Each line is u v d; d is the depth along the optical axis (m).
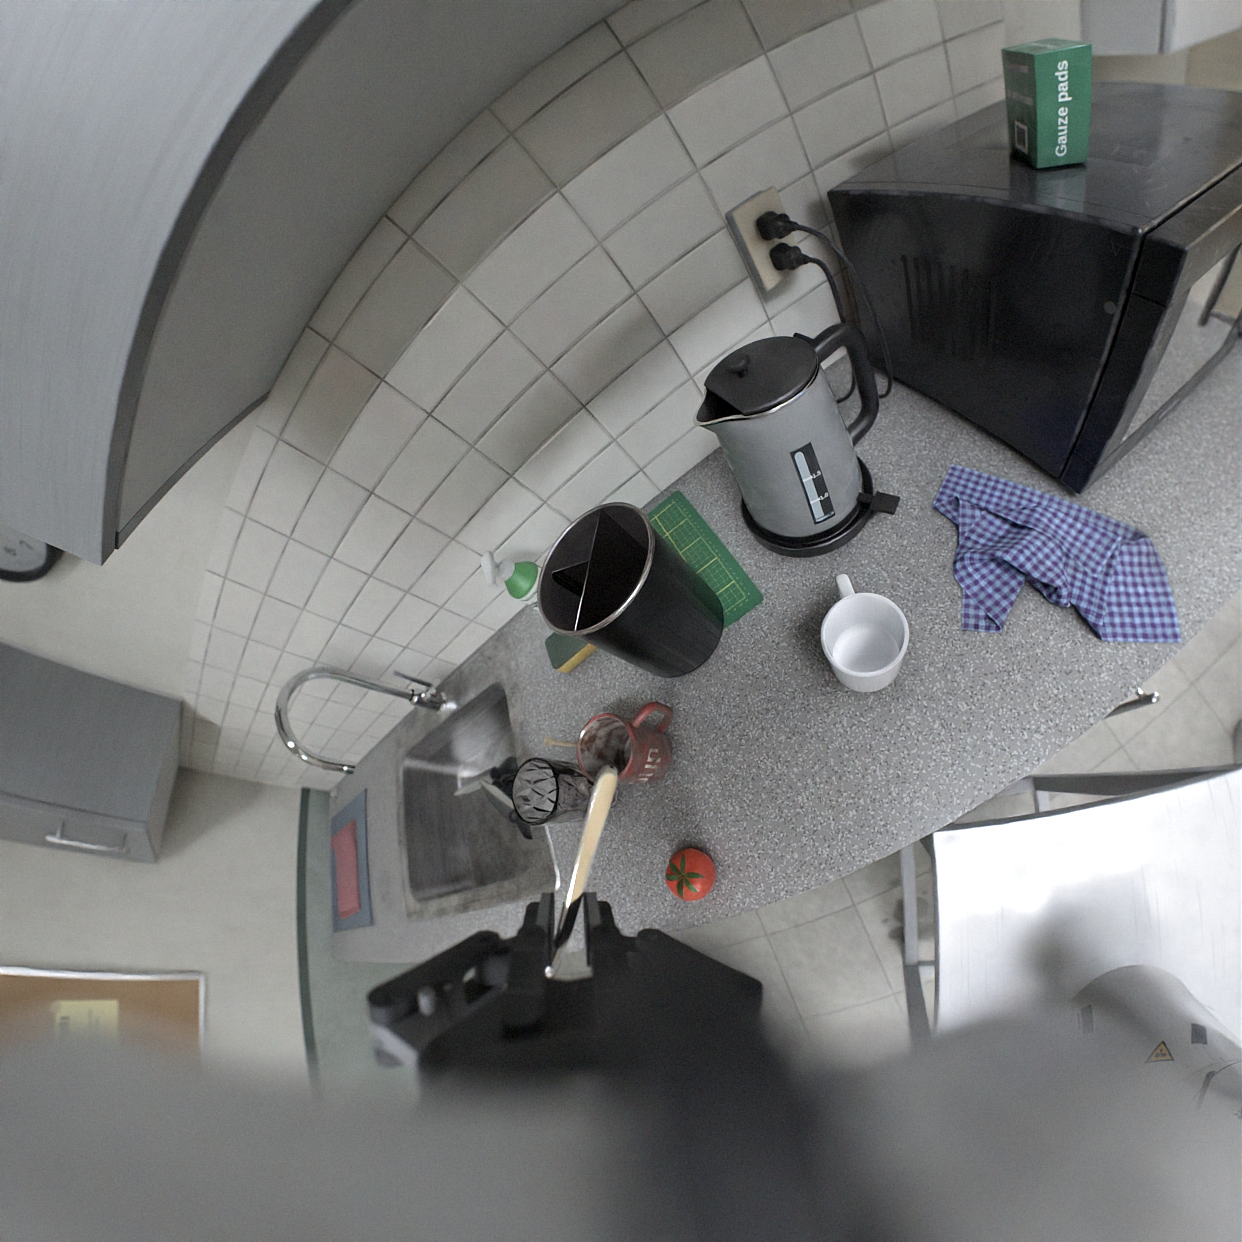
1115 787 0.309
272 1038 0.546
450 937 0.558
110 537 0.129
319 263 0.202
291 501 0.427
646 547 0.471
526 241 0.303
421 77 0.095
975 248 0.183
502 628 0.781
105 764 0.394
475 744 0.911
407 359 0.360
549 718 0.606
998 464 0.321
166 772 0.561
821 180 0.289
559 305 0.369
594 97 0.199
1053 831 0.223
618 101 0.205
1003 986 0.192
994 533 0.304
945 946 0.242
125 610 0.406
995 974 0.202
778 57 0.173
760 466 0.350
